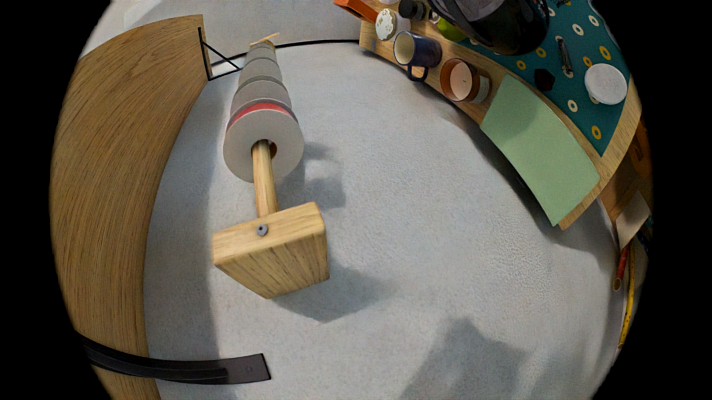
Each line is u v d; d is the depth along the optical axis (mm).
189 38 250
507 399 74
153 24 91
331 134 268
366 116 307
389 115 317
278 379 99
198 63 338
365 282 155
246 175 158
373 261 166
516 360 100
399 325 134
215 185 199
